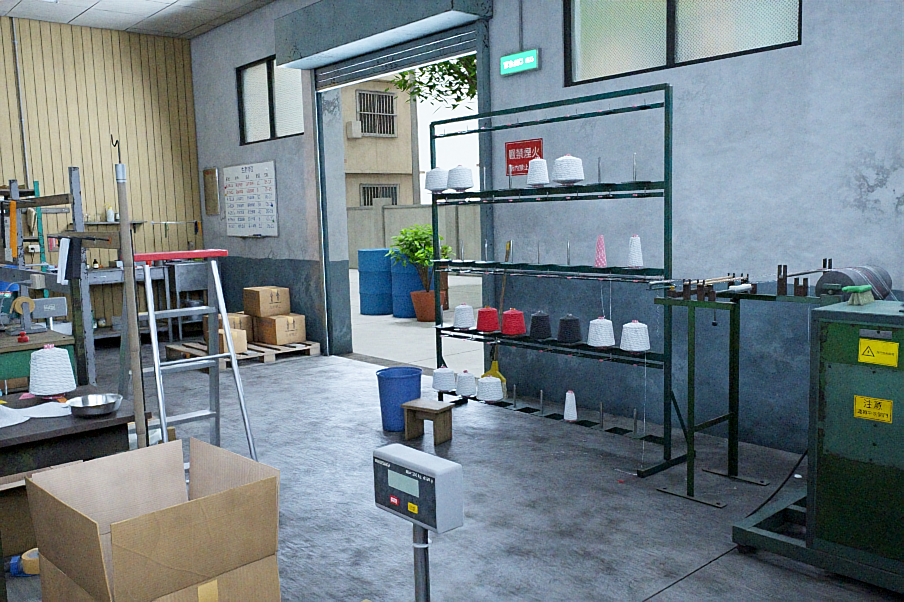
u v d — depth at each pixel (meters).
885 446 2.599
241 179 8.728
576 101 4.294
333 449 4.577
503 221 5.751
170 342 8.786
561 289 5.397
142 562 1.651
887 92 3.741
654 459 4.225
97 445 2.286
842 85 3.890
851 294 2.808
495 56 5.646
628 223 4.928
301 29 6.799
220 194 9.194
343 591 2.844
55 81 8.465
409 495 1.601
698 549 3.104
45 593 1.924
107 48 8.791
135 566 1.641
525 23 5.402
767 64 4.163
